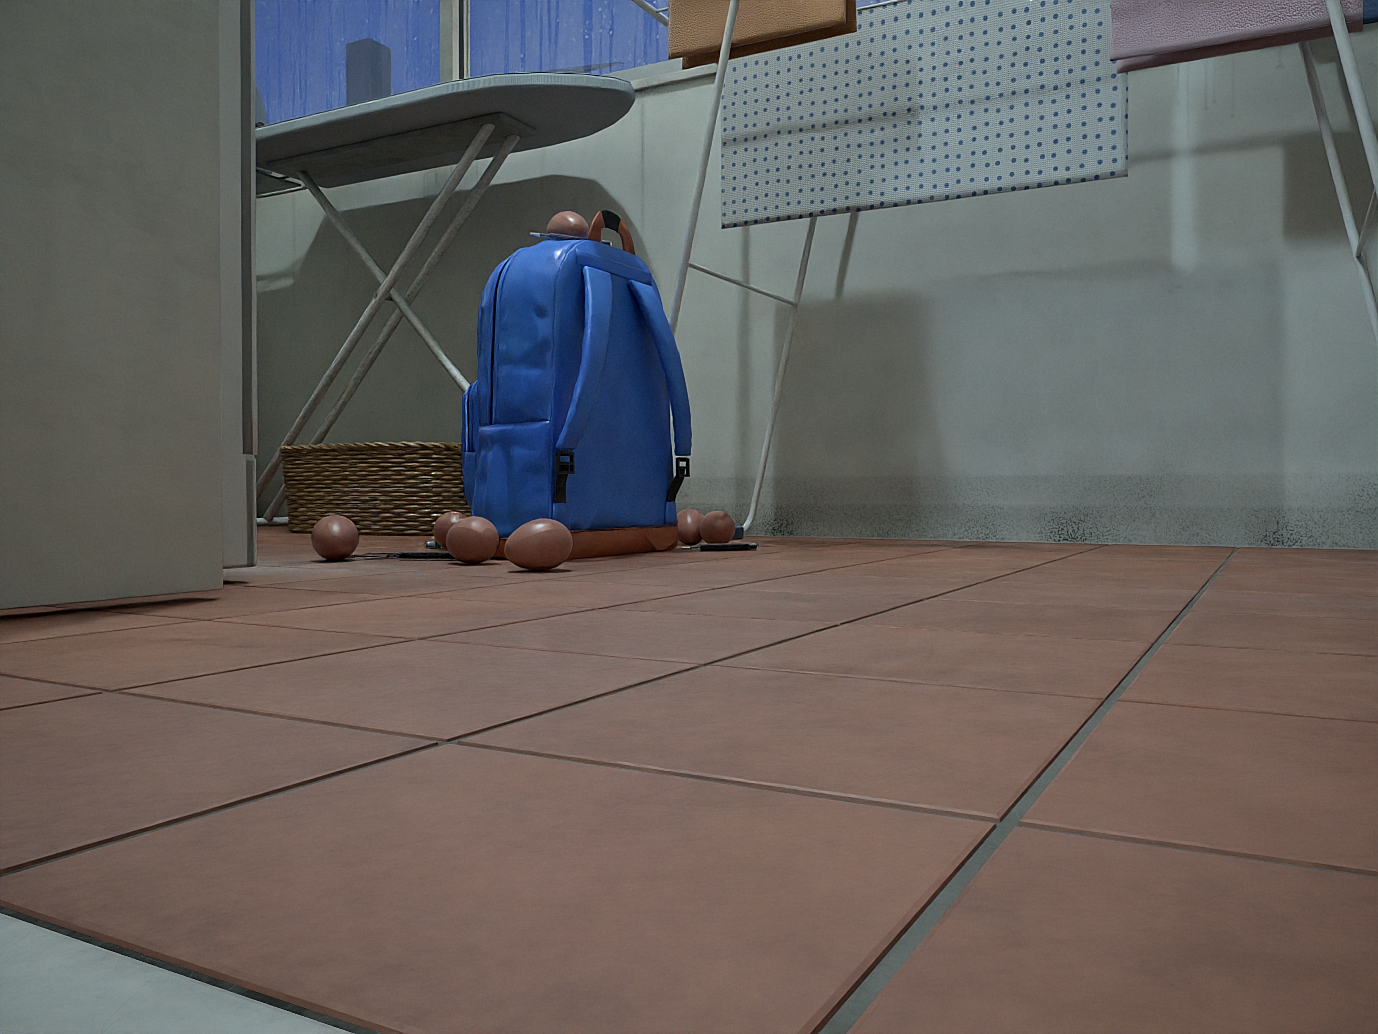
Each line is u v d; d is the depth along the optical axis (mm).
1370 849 273
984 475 1985
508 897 241
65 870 257
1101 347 1883
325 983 199
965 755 371
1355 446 1702
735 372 2227
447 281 2593
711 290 2250
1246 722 424
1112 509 1879
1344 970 203
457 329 2581
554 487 1408
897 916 230
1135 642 650
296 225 2838
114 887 246
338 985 198
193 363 881
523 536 1207
